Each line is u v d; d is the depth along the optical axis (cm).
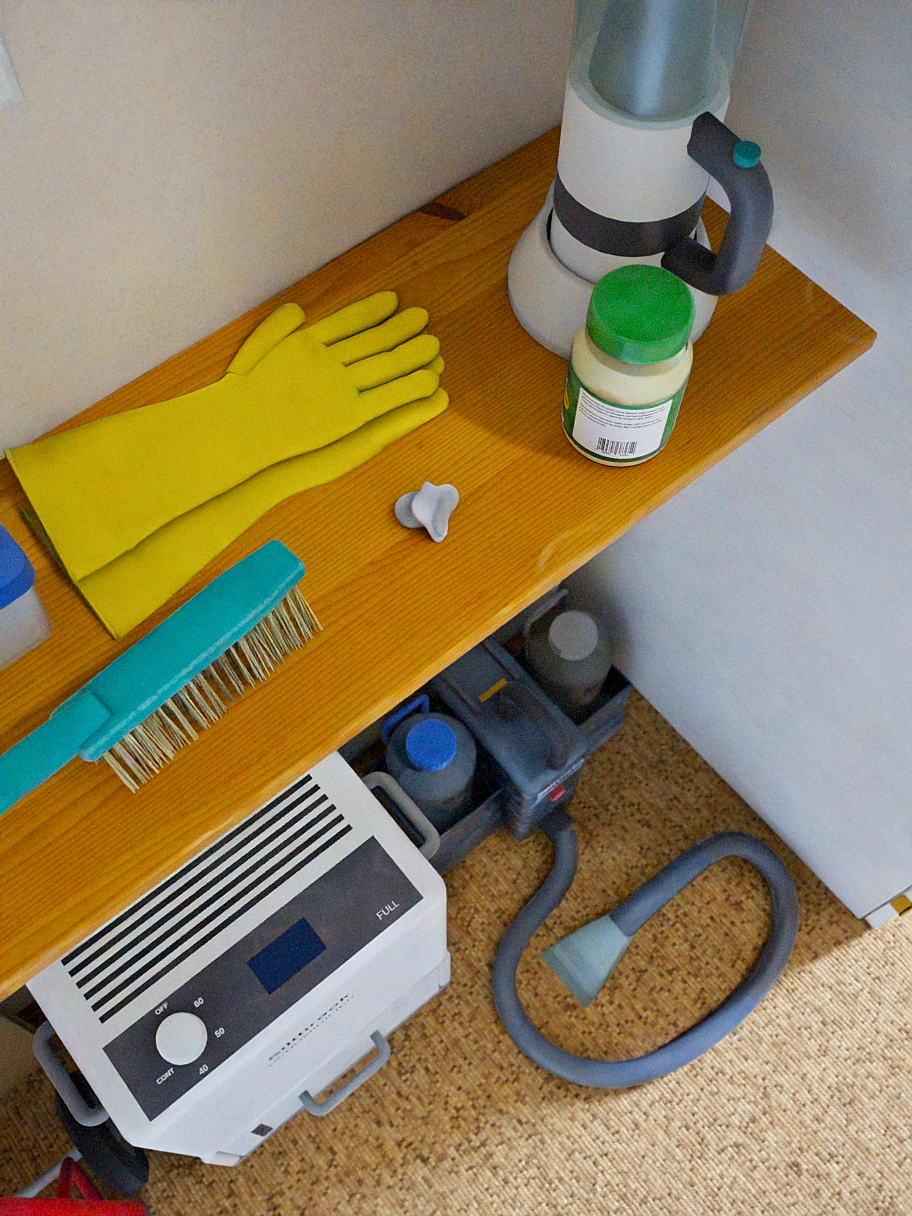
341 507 75.8
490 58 81.2
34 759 60.6
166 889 101.6
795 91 81.3
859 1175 139.8
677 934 152.3
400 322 81.1
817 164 83.5
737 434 78.6
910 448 93.1
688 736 162.7
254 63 68.0
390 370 79.1
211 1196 138.4
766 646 130.3
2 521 75.1
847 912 153.7
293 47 69.1
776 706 136.8
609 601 157.2
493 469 77.2
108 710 62.4
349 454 77.1
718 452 78.0
